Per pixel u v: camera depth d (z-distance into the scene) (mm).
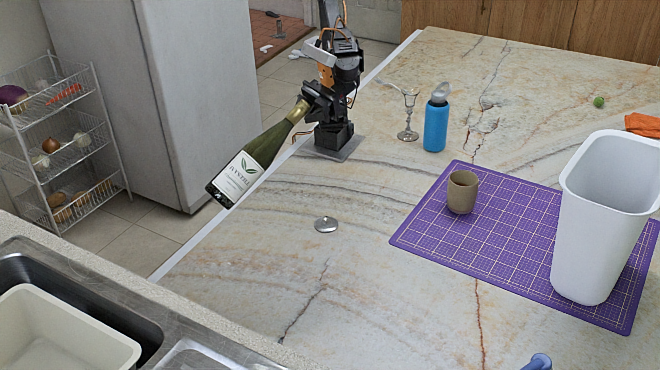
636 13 2916
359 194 1736
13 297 1228
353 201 1711
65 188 2854
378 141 1958
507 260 1499
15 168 2431
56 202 2677
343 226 1625
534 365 1207
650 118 1981
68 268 1231
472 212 1652
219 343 1066
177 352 1060
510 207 1664
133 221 2759
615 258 1246
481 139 1948
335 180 1794
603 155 1410
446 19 3446
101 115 2653
